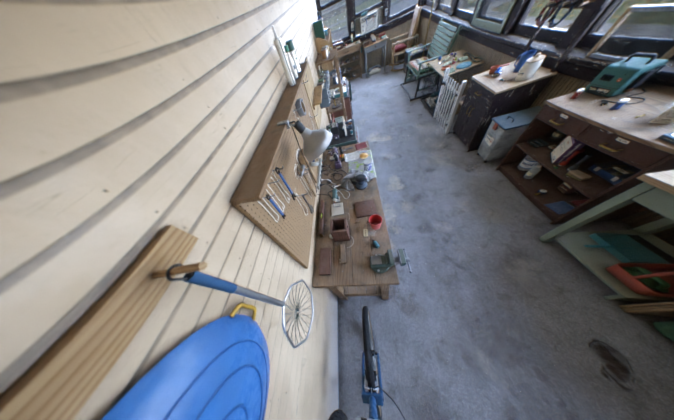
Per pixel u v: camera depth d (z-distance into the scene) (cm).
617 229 182.3
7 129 28.8
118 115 37.9
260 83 94.2
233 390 45.2
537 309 158.6
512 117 223.3
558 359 142.7
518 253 184.6
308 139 92.4
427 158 298.0
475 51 331.2
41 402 27.3
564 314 154.8
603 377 136.8
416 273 194.3
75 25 36.9
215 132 59.7
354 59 581.1
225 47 72.5
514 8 265.8
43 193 29.7
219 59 67.6
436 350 155.7
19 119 29.6
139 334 36.4
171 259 39.8
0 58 29.9
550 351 145.1
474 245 197.7
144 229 38.1
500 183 236.1
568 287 163.6
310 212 123.5
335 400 145.2
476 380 142.9
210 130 58.1
